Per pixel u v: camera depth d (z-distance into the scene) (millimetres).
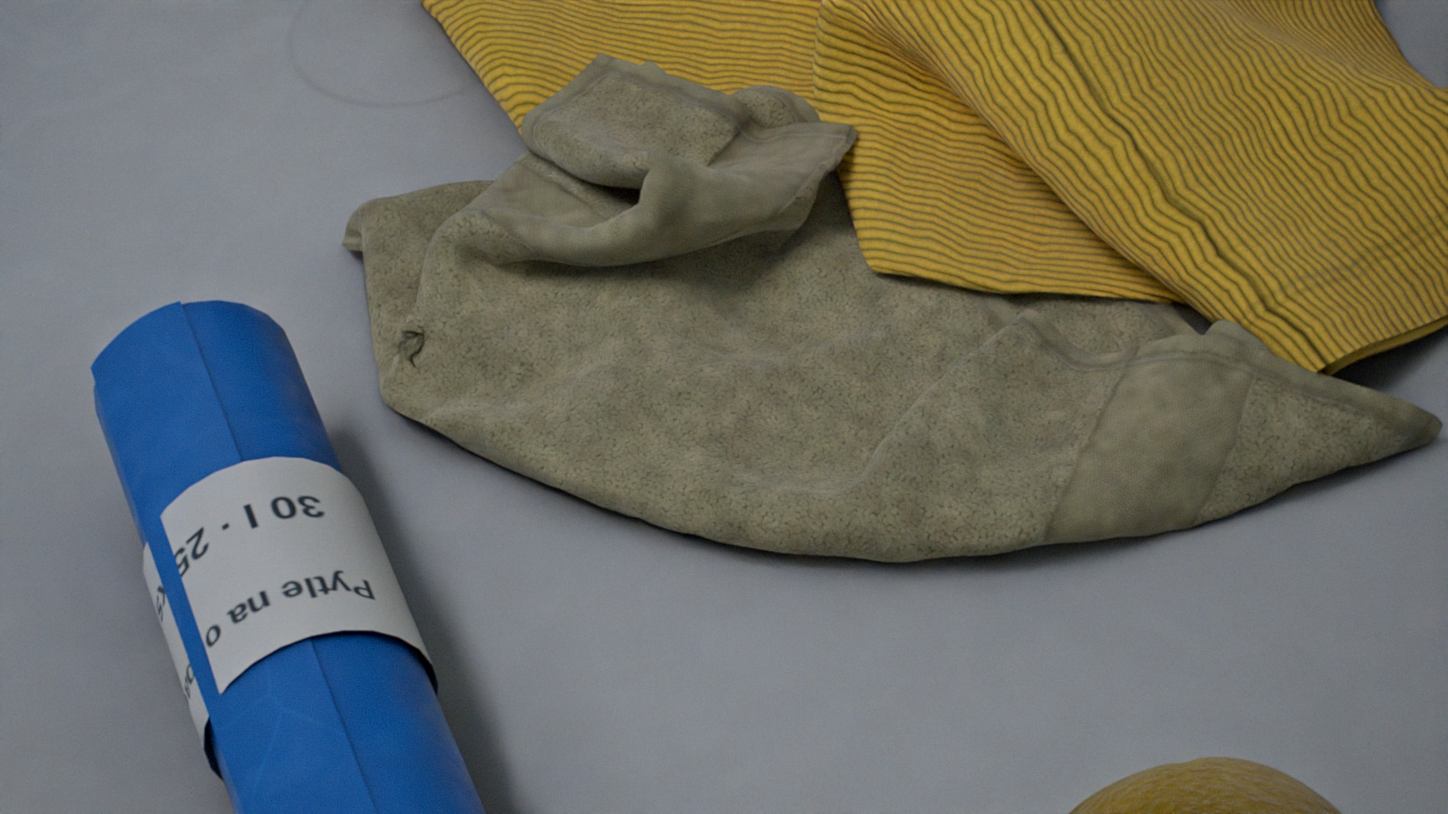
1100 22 858
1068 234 876
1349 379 839
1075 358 836
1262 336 824
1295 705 762
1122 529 796
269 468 762
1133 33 859
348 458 841
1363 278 838
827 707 771
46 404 863
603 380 828
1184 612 785
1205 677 770
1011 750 758
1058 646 780
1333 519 804
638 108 898
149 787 767
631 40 946
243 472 760
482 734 772
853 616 791
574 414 824
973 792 750
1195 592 790
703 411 822
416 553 816
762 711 772
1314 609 783
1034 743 759
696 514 802
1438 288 846
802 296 862
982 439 808
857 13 890
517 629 795
